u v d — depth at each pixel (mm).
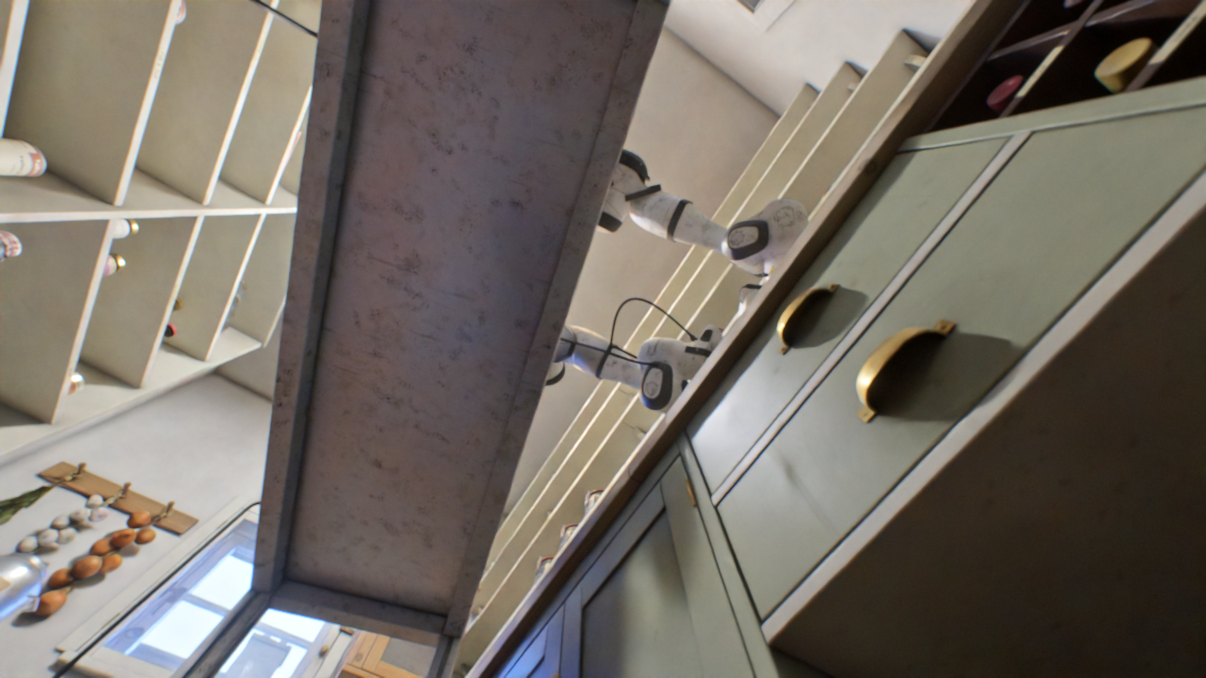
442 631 815
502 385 696
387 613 810
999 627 347
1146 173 285
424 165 593
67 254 1174
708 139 2164
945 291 377
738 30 1668
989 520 314
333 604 793
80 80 1049
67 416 1377
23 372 1275
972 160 432
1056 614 343
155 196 1287
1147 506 312
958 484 303
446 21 542
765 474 457
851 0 1193
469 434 722
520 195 607
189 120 1319
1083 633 350
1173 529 319
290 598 778
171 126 1323
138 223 1408
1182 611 345
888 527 314
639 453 722
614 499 721
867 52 1341
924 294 396
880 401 376
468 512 770
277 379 644
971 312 344
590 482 1595
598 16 543
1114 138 317
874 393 387
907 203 487
